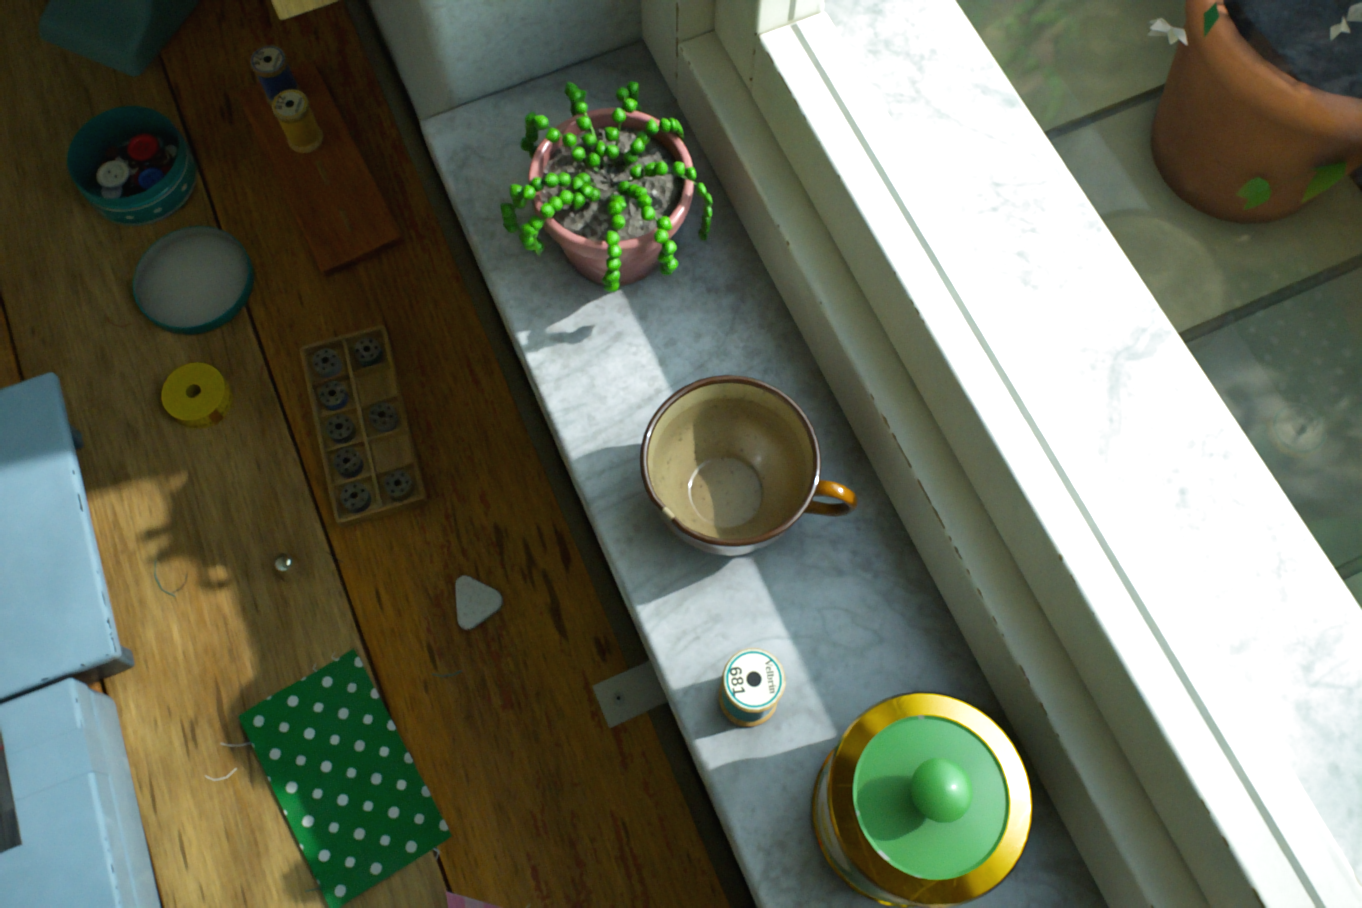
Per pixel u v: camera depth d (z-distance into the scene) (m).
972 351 0.560
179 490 0.908
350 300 0.970
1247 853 0.477
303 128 0.983
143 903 0.761
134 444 0.921
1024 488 0.535
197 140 1.027
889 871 0.501
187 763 0.832
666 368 0.674
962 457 0.583
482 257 0.700
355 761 0.832
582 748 0.839
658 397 0.667
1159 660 0.506
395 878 0.805
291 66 1.058
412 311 0.967
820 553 0.634
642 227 0.642
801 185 0.655
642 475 0.586
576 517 1.123
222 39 1.068
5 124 1.031
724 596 0.624
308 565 0.886
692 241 0.705
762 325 0.684
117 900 0.730
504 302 0.689
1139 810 0.533
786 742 0.597
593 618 0.874
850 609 0.622
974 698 0.606
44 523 0.818
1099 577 0.519
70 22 1.041
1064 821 0.579
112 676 0.854
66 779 0.755
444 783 0.829
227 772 0.830
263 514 0.901
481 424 0.931
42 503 0.824
